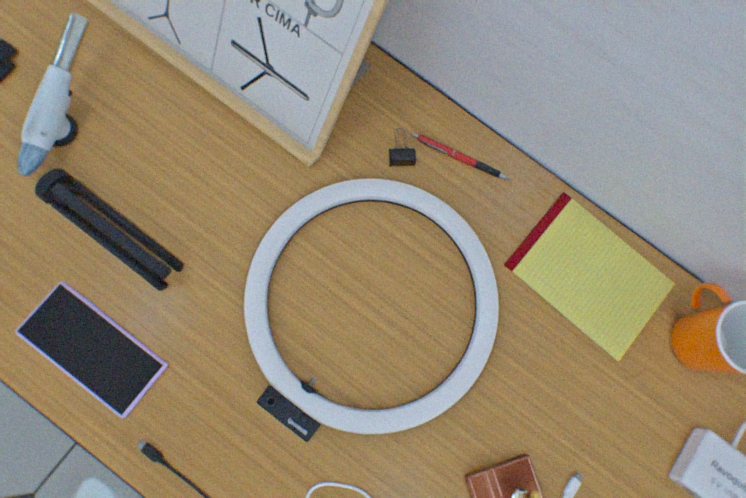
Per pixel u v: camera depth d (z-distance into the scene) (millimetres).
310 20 581
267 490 617
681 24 440
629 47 490
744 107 466
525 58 586
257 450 625
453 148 720
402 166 710
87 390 618
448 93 736
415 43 690
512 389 662
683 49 458
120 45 712
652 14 449
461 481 636
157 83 706
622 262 702
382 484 628
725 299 626
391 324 667
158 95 703
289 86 645
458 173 714
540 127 669
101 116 691
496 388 661
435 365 661
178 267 646
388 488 628
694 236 652
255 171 692
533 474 628
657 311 697
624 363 680
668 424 669
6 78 691
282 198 688
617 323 685
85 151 680
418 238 692
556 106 618
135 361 626
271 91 663
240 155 695
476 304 670
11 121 680
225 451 622
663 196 628
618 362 680
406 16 657
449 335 670
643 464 657
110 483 1334
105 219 626
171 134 693
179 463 616
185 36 679
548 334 680
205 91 709
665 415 671
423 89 734
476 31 601
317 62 607
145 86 704
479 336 651
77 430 614
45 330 625
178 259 650
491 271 669
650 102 527
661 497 650
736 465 633
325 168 701
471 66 657
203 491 612
